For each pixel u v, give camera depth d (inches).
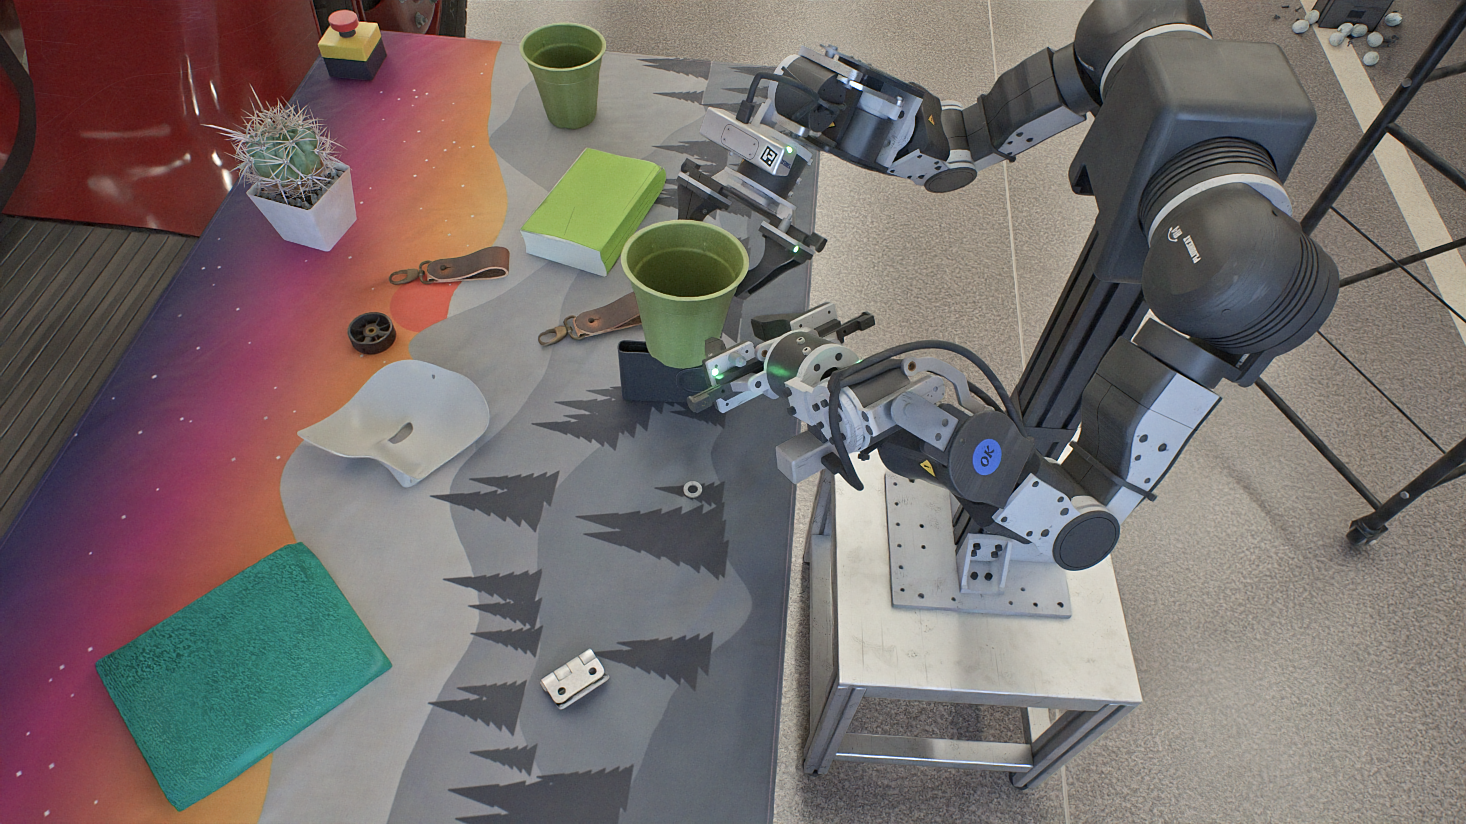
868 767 62.21
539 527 36.18
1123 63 30.66
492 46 55.80
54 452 51.00
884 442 24.81
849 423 23.72
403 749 30.95
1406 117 109.31
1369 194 100.47
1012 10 120.57
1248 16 121.73
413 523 36.09
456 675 32.53
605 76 54.36
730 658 33.25
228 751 30.20
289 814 29.62
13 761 30.29
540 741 31.26
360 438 38.01
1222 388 83.25
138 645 32.22
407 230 45.96
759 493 37.47
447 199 47.43
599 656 33.13
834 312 29.34
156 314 42.08
